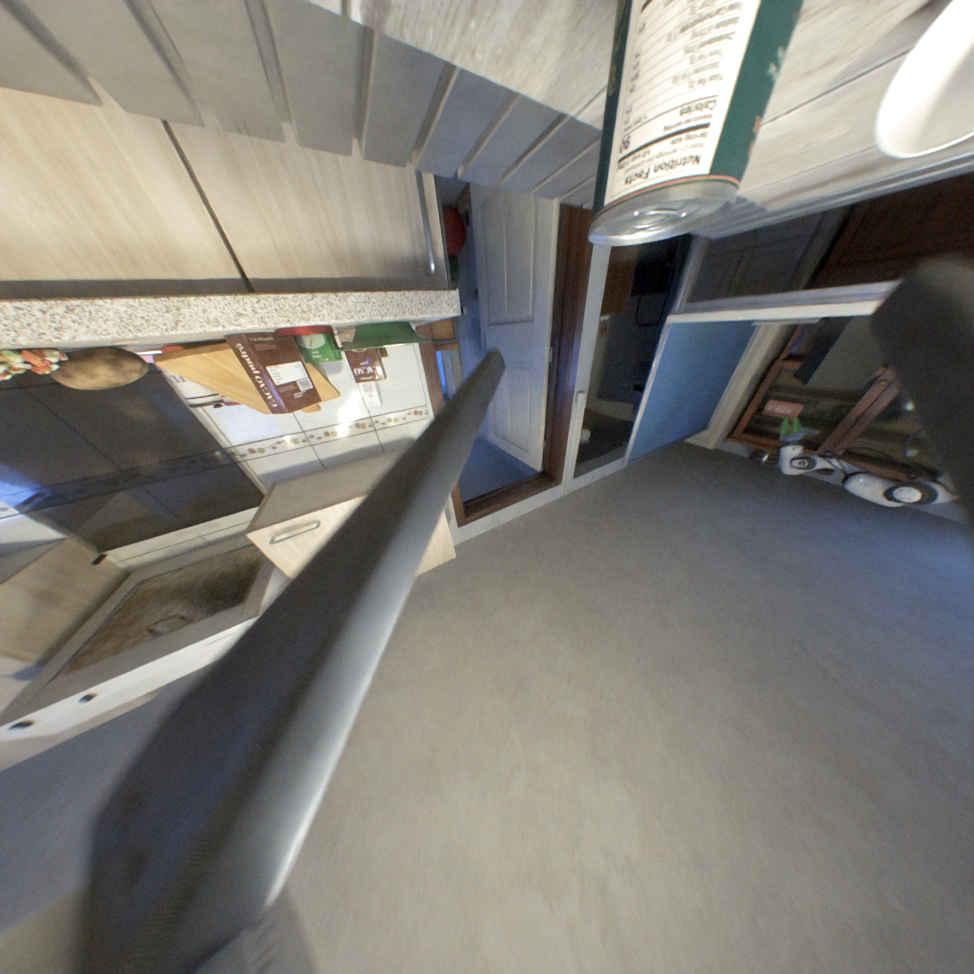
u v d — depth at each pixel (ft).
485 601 4.040
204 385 1.538
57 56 0.384
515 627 3.650
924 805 2.061
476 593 4.175
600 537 5.050
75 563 2.211
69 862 2.114
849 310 2.243
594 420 10.958
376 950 1.730
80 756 2.704
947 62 0.420
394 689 3.089
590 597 3.963
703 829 2.061
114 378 1.092
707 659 3.113
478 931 1.766
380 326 1.400
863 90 0.551
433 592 4.245
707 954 1.639
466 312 7.583
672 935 1.702
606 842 2.047
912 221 3.637
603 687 2.959
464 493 7.091
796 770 2.288
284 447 2.762
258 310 0.942
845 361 3.524
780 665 2.993
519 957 1.679
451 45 0.412
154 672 1.837
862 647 3.075
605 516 5.577
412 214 1.114
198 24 0.357
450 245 6.122
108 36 0.360
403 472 0.171
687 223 0.418
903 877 1.804
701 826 2.075
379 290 1.104
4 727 1.516
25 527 2.064
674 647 3.261
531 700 2.906
